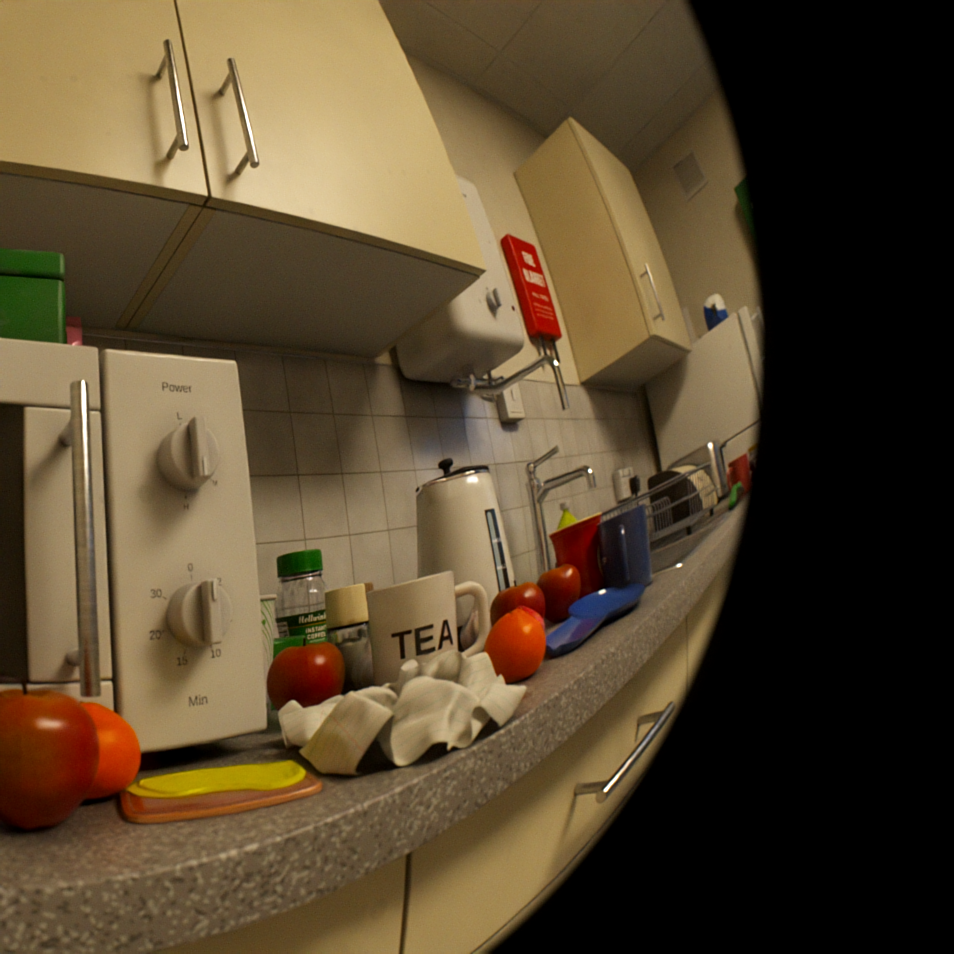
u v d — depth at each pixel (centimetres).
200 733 35.0
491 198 158.7
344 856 18.8
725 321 117.8
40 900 15.6
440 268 84.8
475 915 21.6
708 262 167.0
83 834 21.8
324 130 83.1
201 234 76.3
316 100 85.6
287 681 42.3
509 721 24.2
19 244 76.1
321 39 94.4
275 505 94.1
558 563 59.5
